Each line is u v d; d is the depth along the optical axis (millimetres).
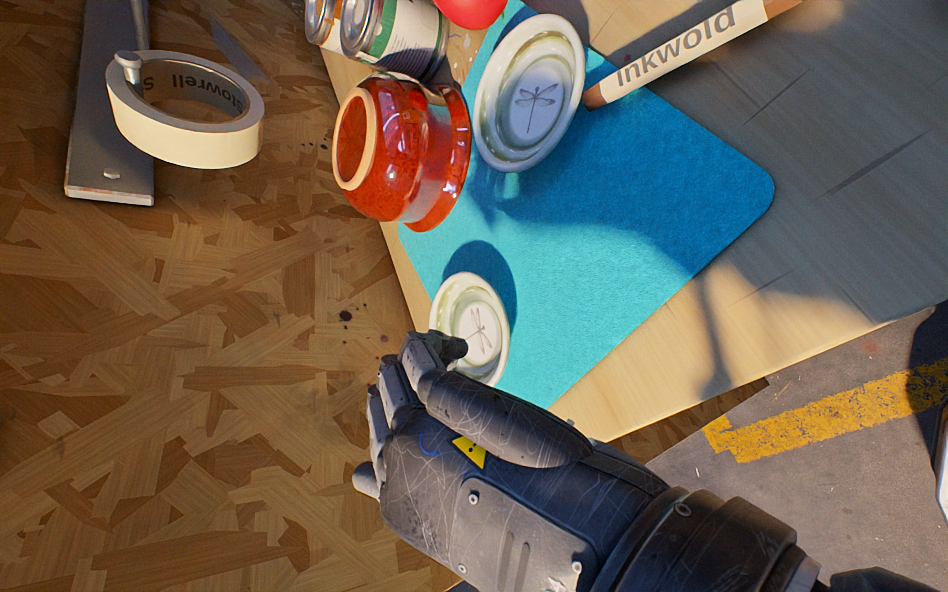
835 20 157
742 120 182
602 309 234
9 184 273
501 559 104
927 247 139
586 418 247
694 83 198
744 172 179
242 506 245
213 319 298
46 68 338
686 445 1054
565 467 104
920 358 736
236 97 353
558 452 106
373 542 275
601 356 235
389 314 397
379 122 294
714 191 188
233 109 364
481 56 316
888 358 768
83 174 292
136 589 202
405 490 124
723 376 188
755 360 178
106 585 197
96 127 319
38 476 205
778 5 163
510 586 103
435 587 281
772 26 173
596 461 105
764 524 83
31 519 196
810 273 164
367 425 319
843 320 156
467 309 318
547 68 254
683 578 74
